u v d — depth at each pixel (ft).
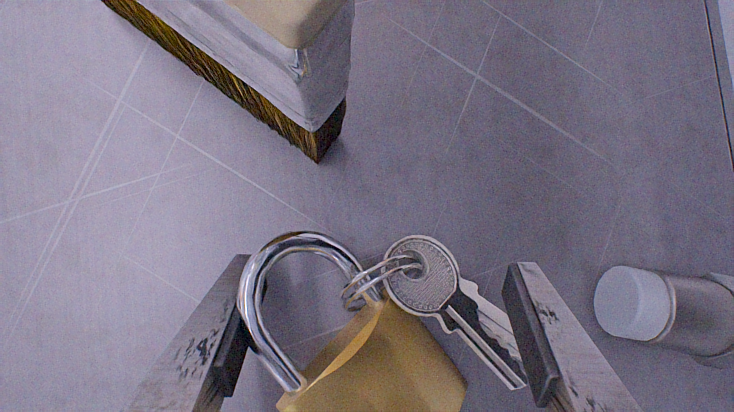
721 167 0.432
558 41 0.425
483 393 0.390
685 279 0.360
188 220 0.376
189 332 0.280
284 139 0.390
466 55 0.414
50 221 0.365
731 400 0.413
